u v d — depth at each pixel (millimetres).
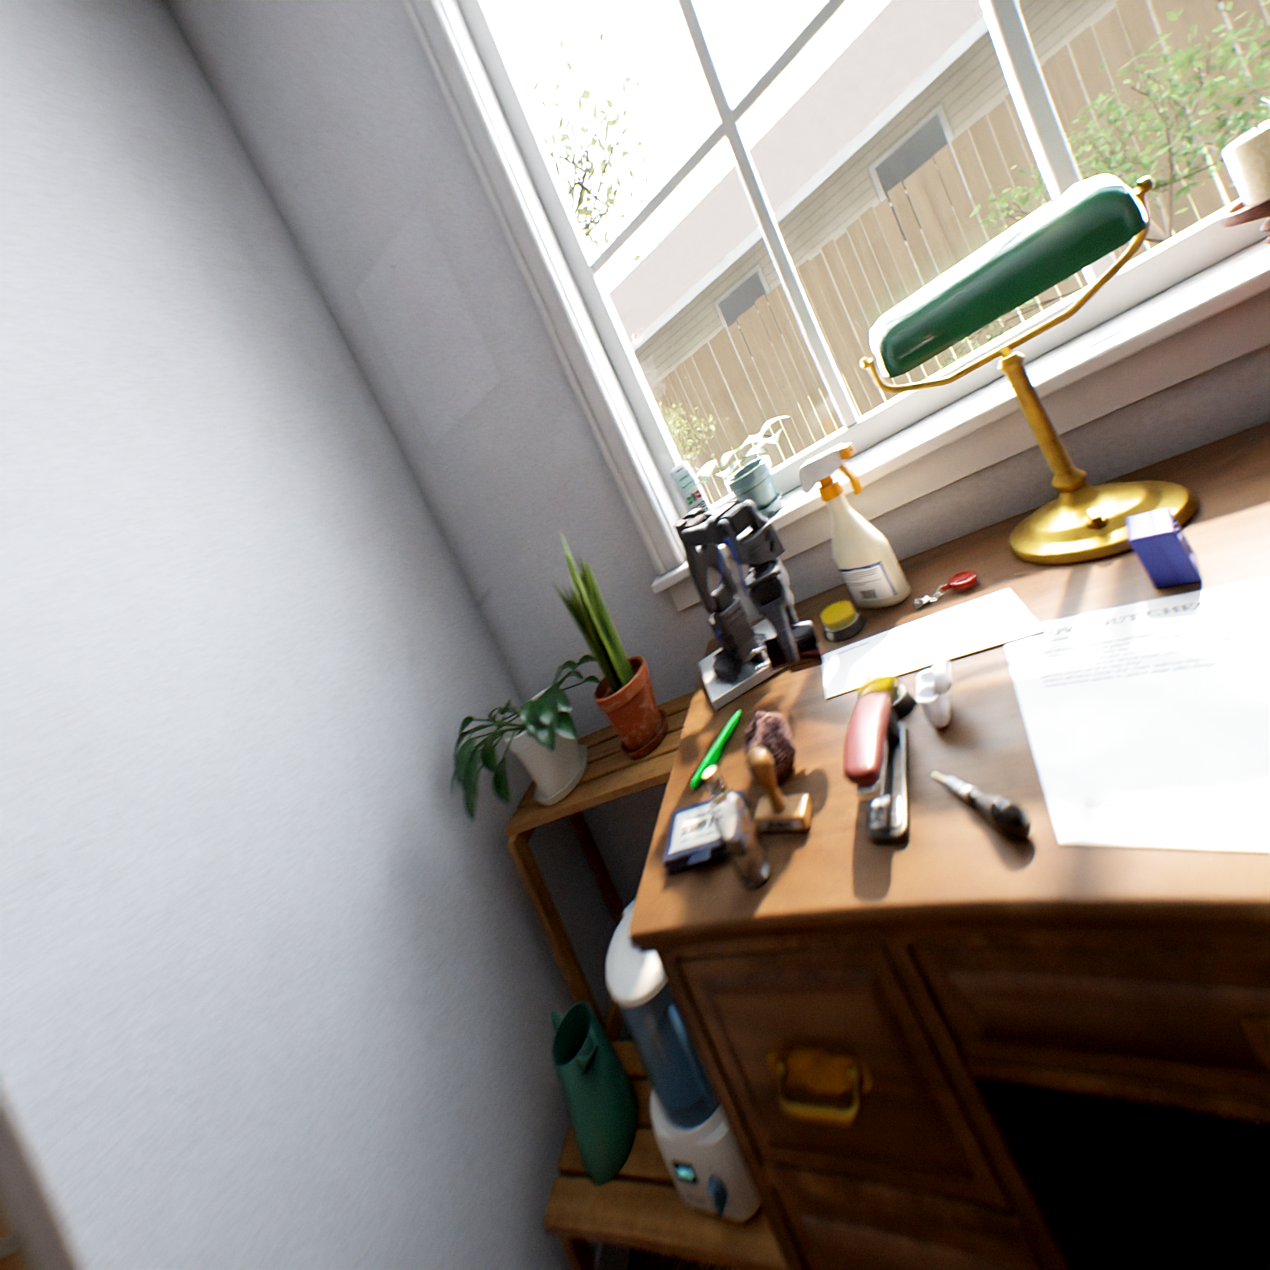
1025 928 470
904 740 633
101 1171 732
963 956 513
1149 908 430
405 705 1197
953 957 517
